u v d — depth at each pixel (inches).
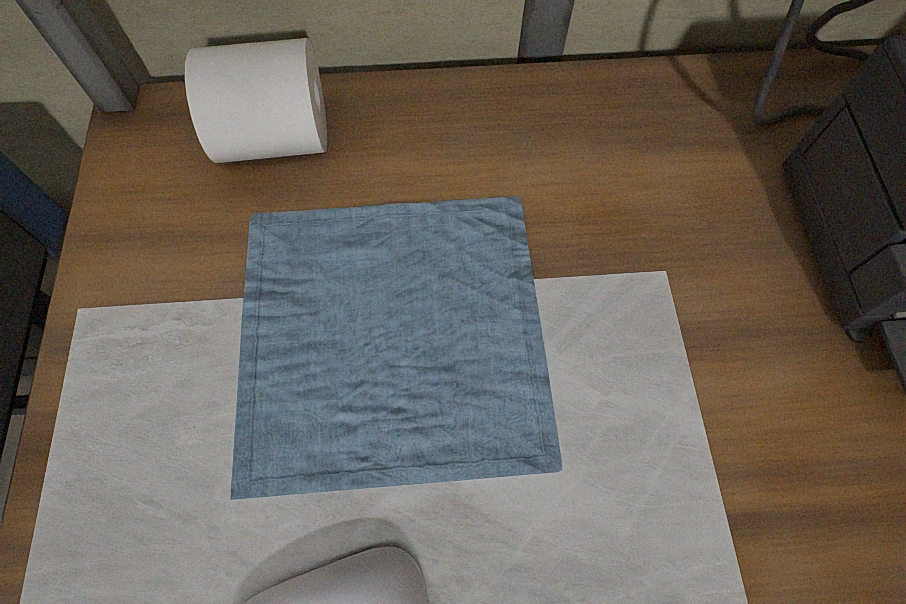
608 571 14.24
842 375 16.28
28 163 26.34
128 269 17.56
